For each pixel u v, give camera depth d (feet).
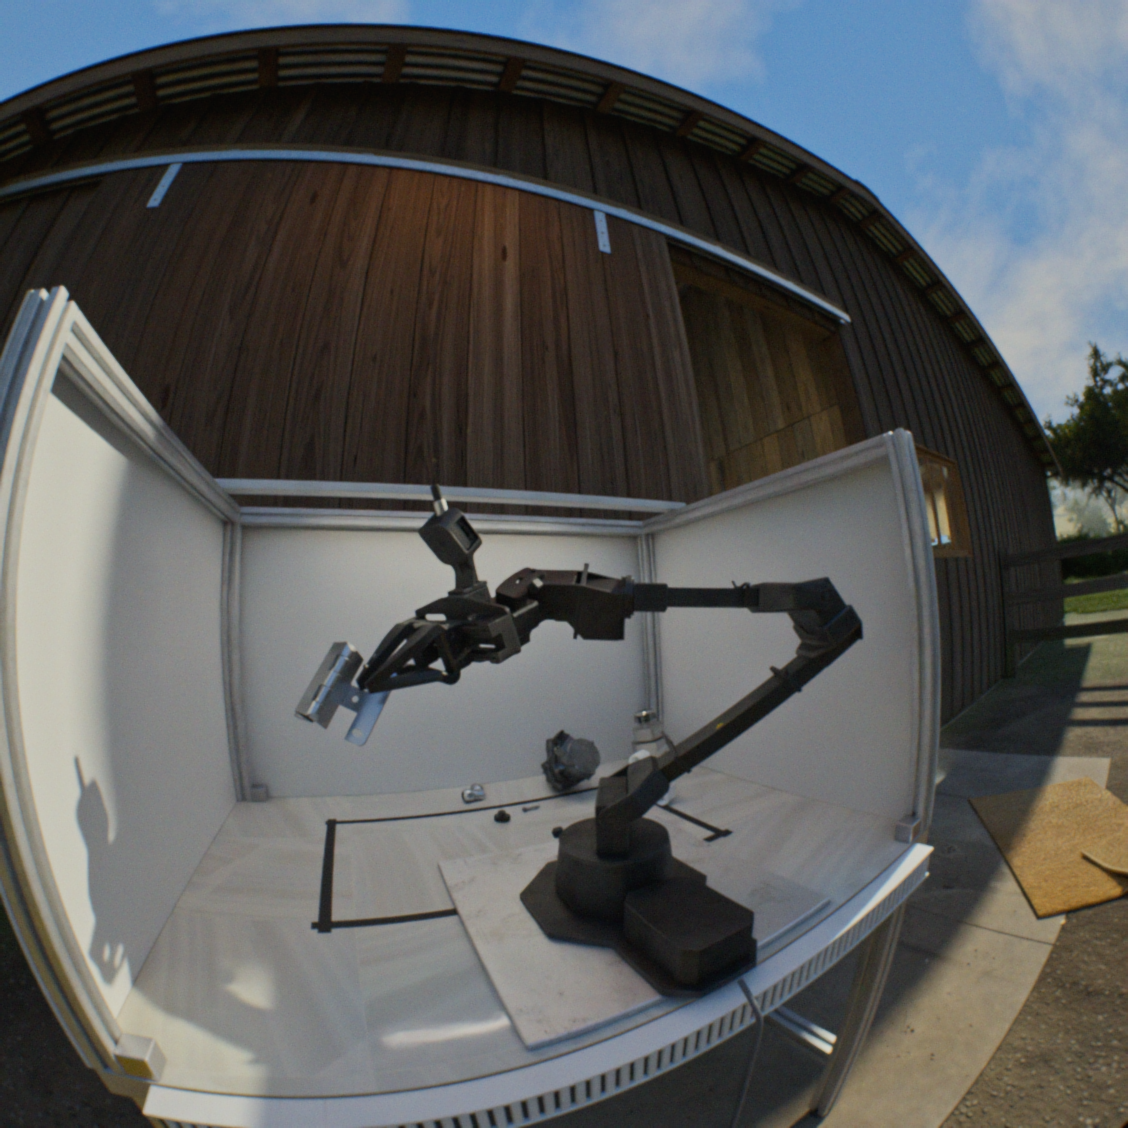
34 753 0.565
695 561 3.179
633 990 0.910
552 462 4.747
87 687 0.868
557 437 4.817
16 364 0.495
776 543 2.513
